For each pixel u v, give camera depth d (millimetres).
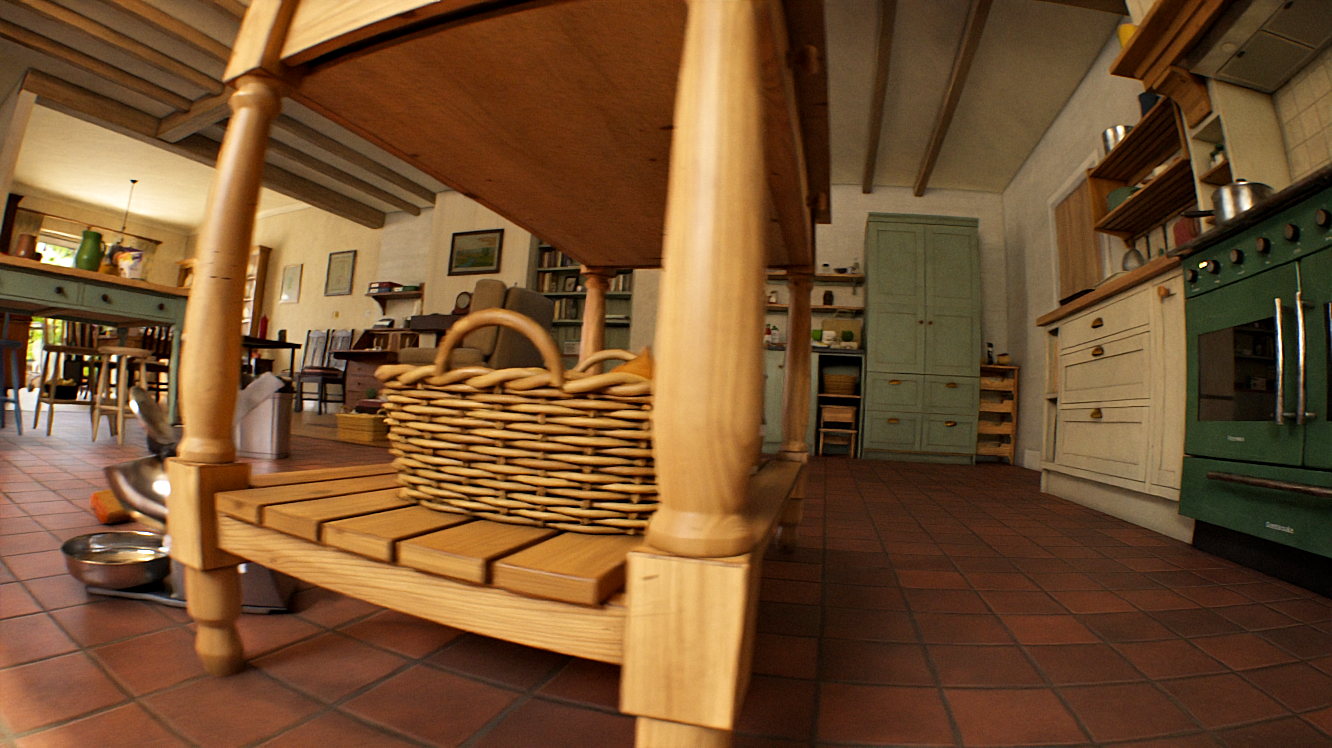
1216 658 583
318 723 473
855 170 5131
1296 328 779
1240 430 1045
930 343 4670
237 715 442
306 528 448
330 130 4455
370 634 721
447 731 513
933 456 4681
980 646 778
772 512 680
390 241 6911
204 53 2775
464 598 418
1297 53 949
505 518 525
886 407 4752
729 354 357
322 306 7195
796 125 844
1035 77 3064
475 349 3588
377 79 596
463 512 545
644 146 811
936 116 3881
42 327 4875
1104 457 1966
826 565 1303
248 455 2264
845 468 3893
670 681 351
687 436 358
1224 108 1283
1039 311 4185
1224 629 677
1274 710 400
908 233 4748
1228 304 1102
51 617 476
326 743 442
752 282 365
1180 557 1189
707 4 374
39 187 5148
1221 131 1404
